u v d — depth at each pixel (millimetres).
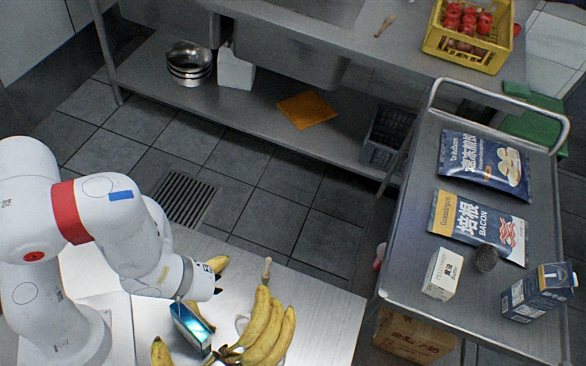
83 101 2345
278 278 969
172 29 1914
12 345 804
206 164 2208
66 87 2301
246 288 943
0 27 1787
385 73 2345
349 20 2030
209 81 2305
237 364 845
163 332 860
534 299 980
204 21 1820
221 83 2281
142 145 2222
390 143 2226
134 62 2306
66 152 2122
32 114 2135
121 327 843
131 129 2275
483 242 1187
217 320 891
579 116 2294
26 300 581
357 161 2113
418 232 1204
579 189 2518
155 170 2137
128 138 2237
